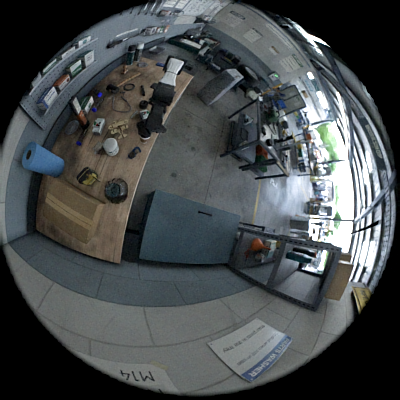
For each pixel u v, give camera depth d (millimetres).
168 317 297
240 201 2234
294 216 3741
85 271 332
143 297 371
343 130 3366
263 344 142
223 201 2028
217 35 902
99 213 453
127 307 273
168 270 705
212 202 1918
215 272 840
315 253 548
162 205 693
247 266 1036
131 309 272
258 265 1141
